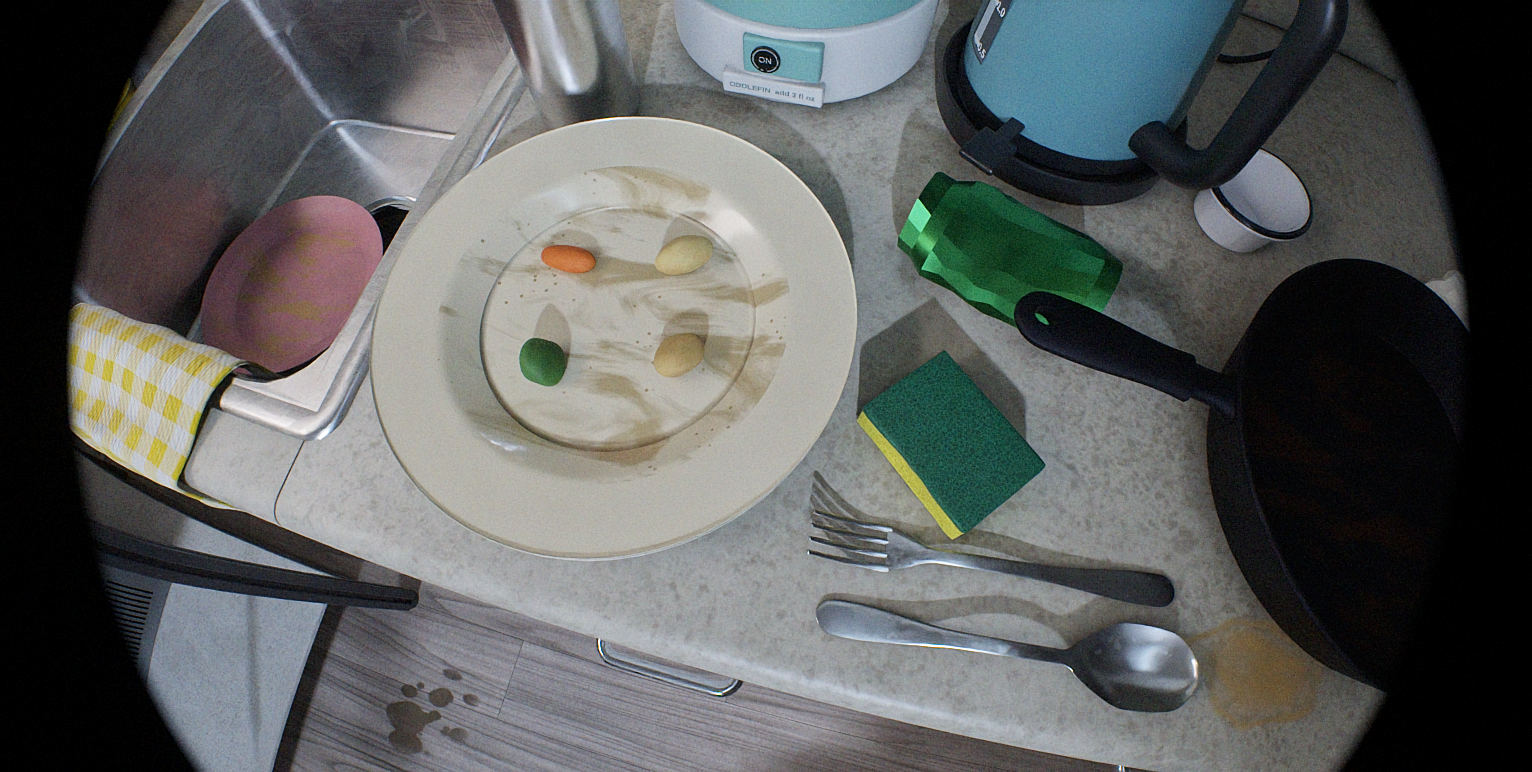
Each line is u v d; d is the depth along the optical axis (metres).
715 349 0.336
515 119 0.423
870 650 0.288
